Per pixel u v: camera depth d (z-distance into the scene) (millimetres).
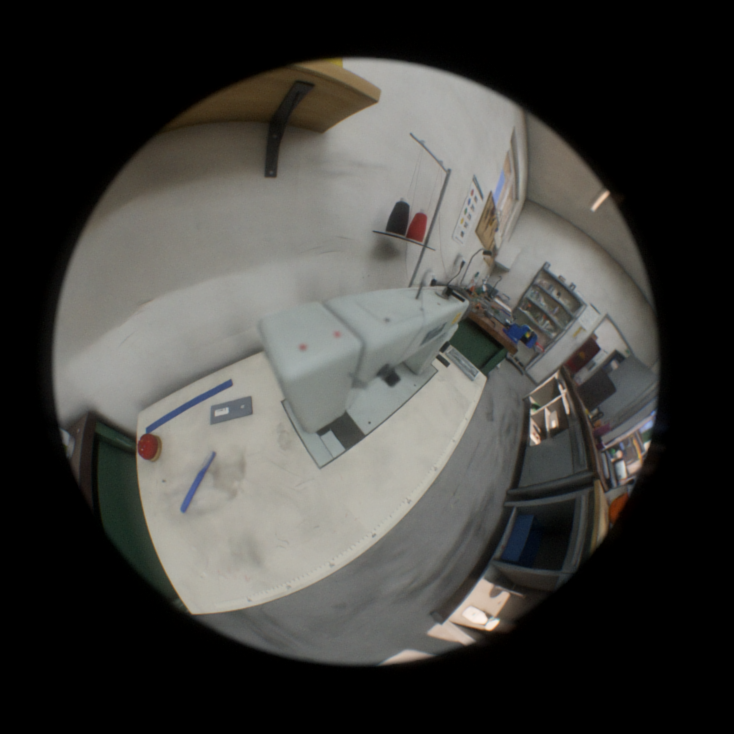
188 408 242
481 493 737
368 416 340
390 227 310
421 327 172
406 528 602
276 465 233
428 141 139
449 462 936
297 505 192
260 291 307
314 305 143
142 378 163
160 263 105
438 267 736
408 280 658
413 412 364
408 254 523
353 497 219
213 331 280
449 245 633
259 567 86
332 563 123
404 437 317
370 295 180
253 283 281
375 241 396
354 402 359
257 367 372
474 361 824
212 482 167
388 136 122
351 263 414
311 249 311
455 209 433
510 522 418
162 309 153
